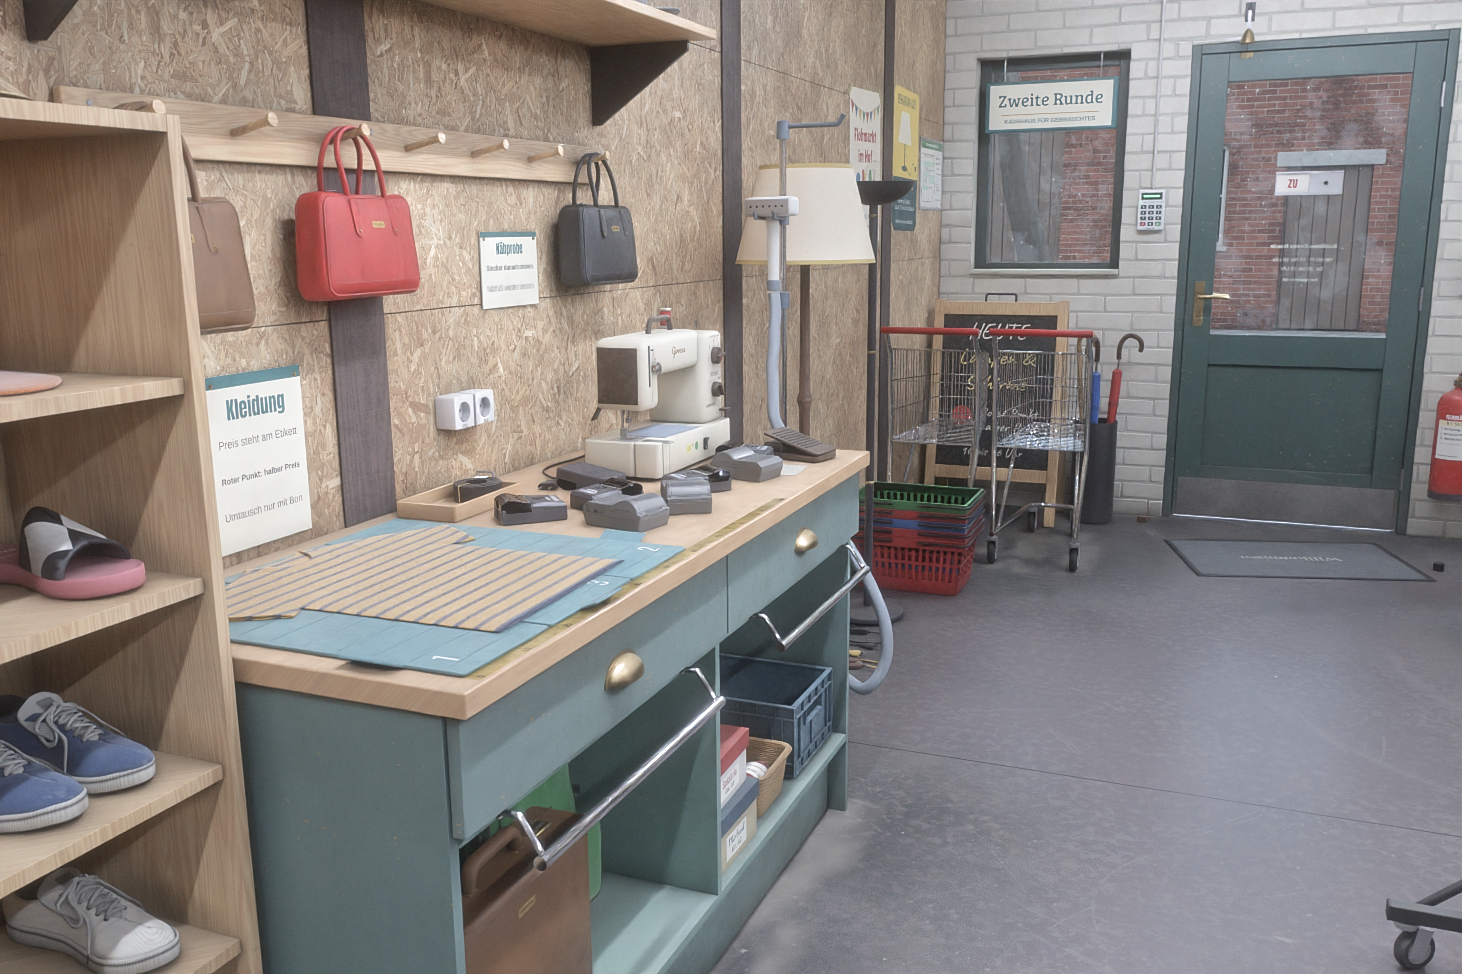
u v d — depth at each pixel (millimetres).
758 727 2678
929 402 5916
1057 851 2758
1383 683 3744
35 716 1416
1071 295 5876
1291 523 5736
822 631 2887
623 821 2261
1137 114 5606
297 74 1932
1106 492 5756
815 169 3331
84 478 1454
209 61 1768
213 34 1771
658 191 3139
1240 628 4268
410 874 1440
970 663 3953
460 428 2331
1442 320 5297
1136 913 2506
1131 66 5577
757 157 3748
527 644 1501
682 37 2638
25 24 1499
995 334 4876
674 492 2174
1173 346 5750
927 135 5674
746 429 3826
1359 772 3138
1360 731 3392
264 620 1590
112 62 1619
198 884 1516
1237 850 2754
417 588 1711
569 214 2617
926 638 4199
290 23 1910
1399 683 3742
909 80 5313
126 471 1425
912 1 5266
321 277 1891
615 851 2282
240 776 1468
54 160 1374
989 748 3307
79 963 1457
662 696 2175
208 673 1437
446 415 2320
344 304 2062
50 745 1399
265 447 1917
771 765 2516
